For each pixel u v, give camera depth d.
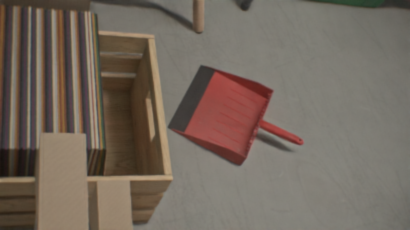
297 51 1.725
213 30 1.665
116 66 1.334
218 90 1.546
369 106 1.694
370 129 1.646
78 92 1.031
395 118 1.701
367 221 1.472
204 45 1.623
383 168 1.583
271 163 1.477
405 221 1.509
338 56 1.768
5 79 1.002
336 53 1.773
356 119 1.650
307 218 1.422
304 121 1.586
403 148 1.646
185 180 1.373
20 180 0.998
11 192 1.029
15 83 1.003
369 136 1.631
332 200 1.474
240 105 1.543
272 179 1.451
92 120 1.009
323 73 1.709
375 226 1.472
